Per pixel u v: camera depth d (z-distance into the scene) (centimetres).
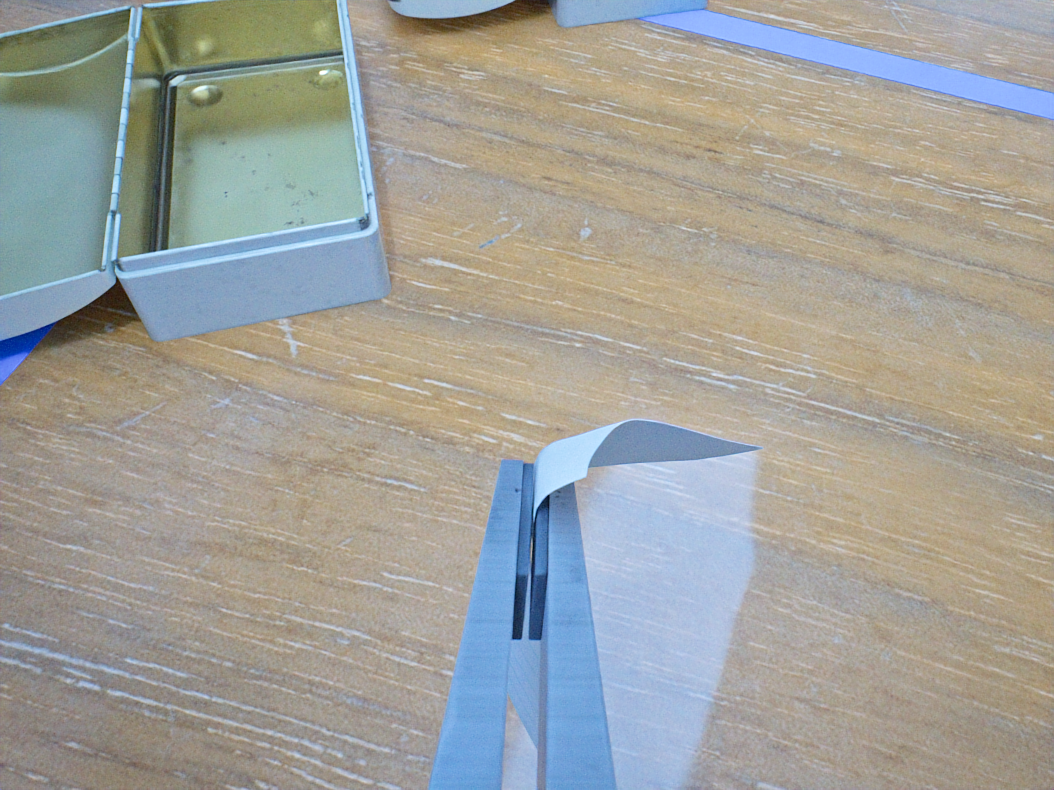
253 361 46.1
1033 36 72.4
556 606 13.0
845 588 41.0
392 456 43.3
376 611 38.5
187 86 59.2
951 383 49.1
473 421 45.0
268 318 47.7
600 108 61.8
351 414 44.6
